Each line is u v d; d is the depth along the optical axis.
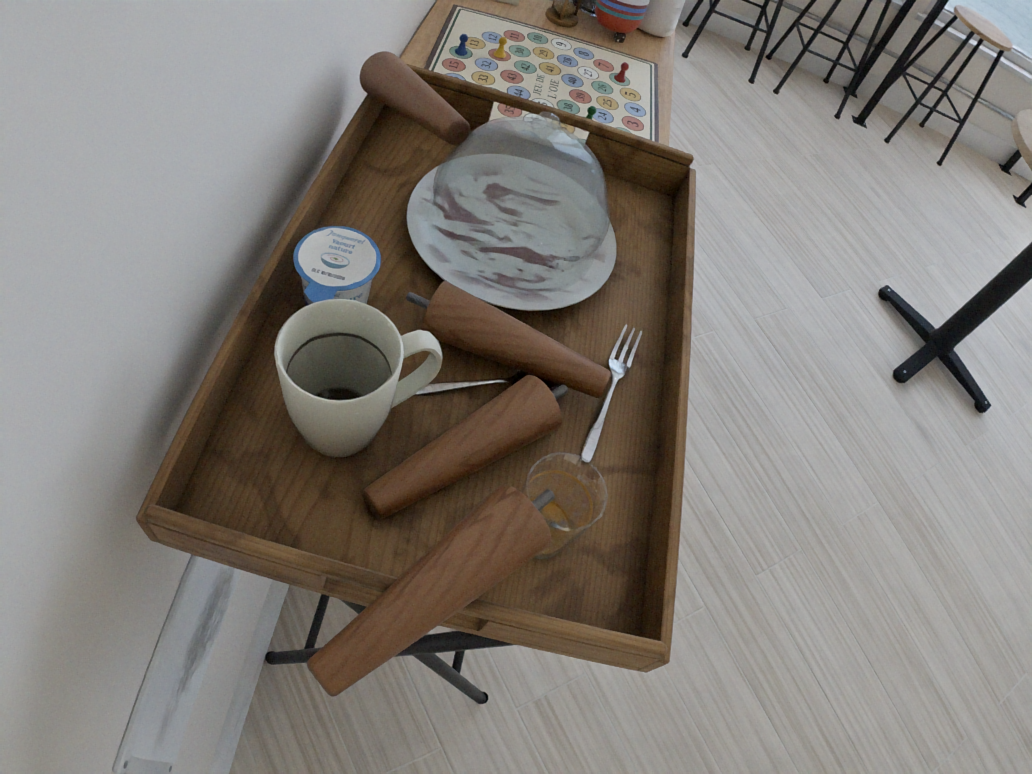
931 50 2.631
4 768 0.328
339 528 0.480
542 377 0.565
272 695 1.096
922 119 2.909
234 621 0.884
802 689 1.331
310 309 0.446
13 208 0.250
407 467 0.486
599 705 1.225
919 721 1.347
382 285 0.603
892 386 1.880
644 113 0.941
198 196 0.437
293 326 0.442
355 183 0.662
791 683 1.333
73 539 0.382
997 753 1.342
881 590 1.506
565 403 0.584
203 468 0.476
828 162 2.451
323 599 1.051
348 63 0.677
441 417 0.548
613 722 1.214
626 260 0.696
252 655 1.018
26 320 0.284
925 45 2.527
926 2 2.462
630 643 0.427
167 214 0.400
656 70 1.020
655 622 0.468
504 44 0.915
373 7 0.690
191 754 0.787
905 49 2.401
